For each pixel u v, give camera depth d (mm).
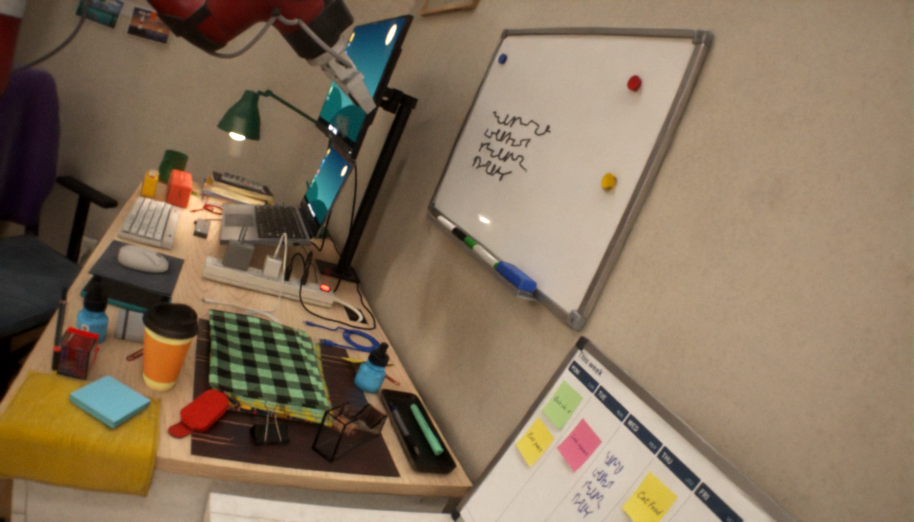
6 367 1240
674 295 601
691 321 571
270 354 864
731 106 588
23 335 1577
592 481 517
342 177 1225
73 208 1616
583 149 797
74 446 500
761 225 521
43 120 1287
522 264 857
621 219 686
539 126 917
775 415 453
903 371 360
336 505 705
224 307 986
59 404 537
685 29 658
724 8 623
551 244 806
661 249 636
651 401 505
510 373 828
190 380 723
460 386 938
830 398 410
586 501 511
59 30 1395
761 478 445
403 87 1667
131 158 1650
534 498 567
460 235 994
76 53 1445
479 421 862
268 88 1766
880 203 409
